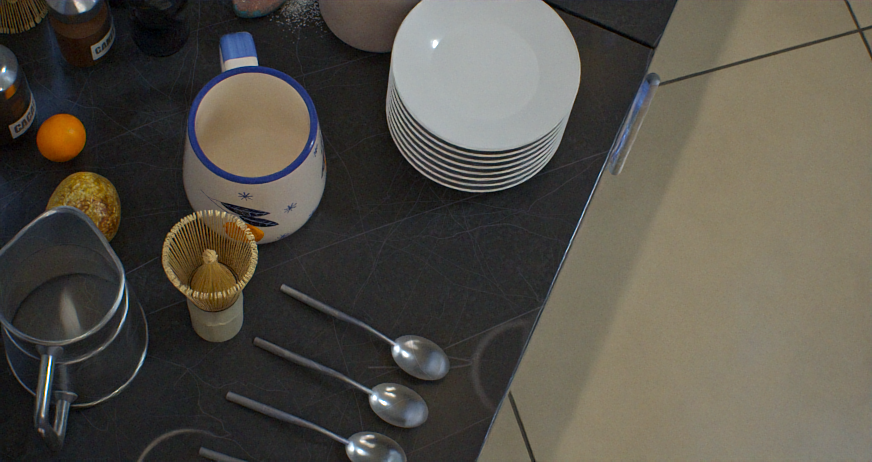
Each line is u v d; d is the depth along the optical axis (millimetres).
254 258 984
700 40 2228
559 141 1107
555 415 2028
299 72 1140
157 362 1060
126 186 1100
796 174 2169
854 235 2145
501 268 1101
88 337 949
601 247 2111
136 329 1019
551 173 1128
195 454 1040
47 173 1099
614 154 1536
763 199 2152
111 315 954
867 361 2084
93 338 961
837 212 2154
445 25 1079
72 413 1043
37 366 989
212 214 987
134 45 1137
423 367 1071
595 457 2013
